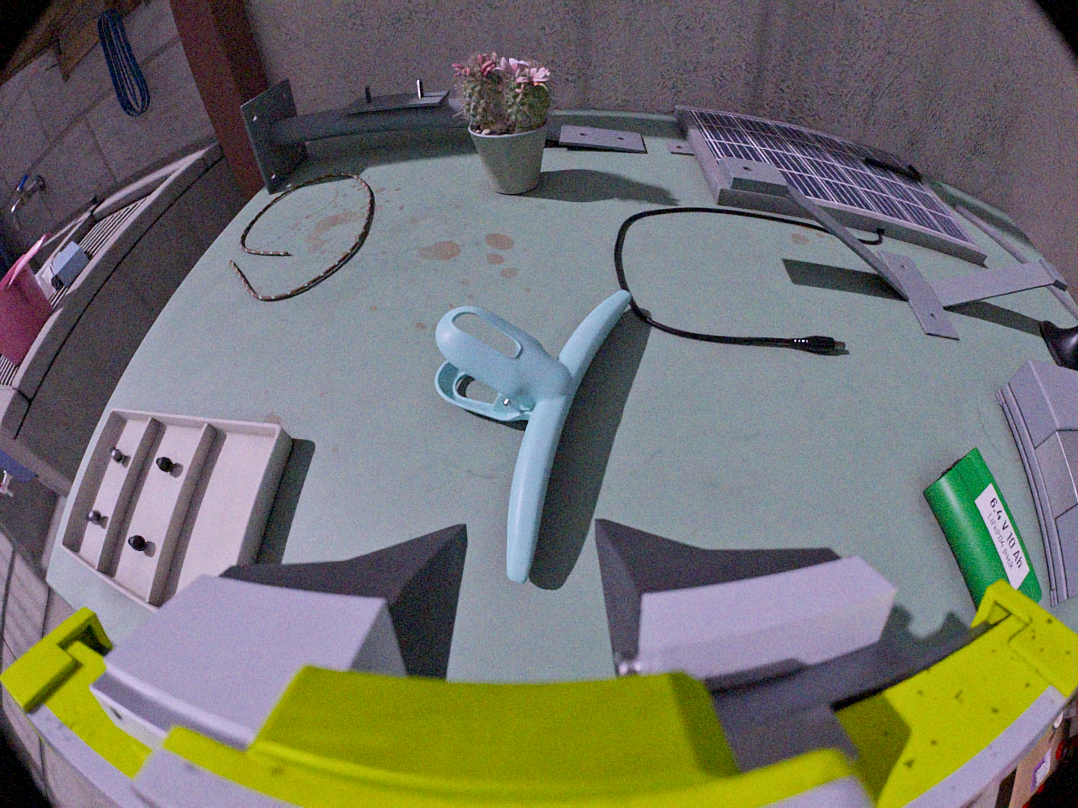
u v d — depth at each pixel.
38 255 0.539
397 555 0.081
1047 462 0.142
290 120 0.363
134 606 0.153
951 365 0.218
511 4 0.355
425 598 0.073
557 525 0.183
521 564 0.158
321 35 0.369
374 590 0.061
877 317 0.245
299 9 0.329
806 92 0.390
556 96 0.460
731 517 0.179
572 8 0.356
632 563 0.071
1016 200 0.371
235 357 0.254
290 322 0.267
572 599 0.164
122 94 0.345
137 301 0.390
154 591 0.151
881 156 0.394
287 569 0.066
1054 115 0.196
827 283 0.264
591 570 0.171
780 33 0.333
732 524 0.177
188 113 0.424
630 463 0.197
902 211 0.308
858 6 0.261
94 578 0.159
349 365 0.241
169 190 0.404
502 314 0.256
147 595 0.146
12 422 0.198
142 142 0.441
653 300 0.257
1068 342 0.200
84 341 0.307
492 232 0.306
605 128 0.421
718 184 0.311
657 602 0.052
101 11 0.176
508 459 0.202
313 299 0.279
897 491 0.175
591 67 0.421
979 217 0.362
